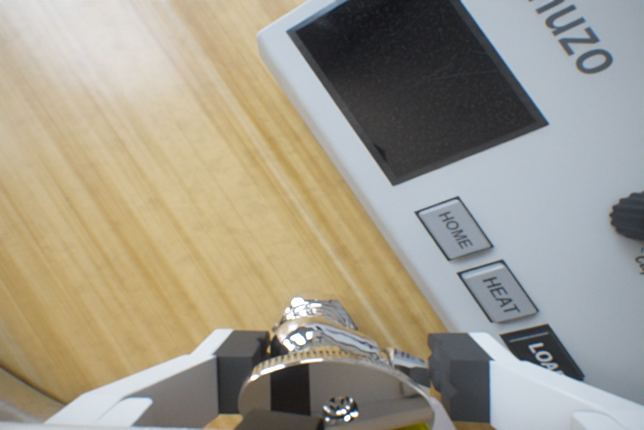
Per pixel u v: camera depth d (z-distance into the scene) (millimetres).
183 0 138
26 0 130
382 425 57
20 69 127
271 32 111
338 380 57
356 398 57
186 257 126
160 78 133
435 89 99
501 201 100
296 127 137
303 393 56
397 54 101
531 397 58
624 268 93
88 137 127
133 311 121
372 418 57
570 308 99
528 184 97
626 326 95
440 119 100
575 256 96
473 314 107
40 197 122
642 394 97
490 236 102
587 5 87
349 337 80
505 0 92
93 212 124
